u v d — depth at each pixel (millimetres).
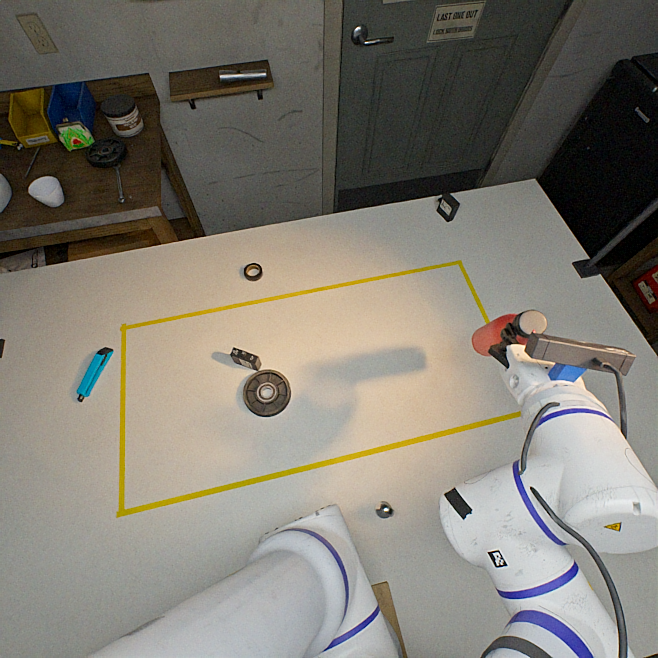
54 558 846
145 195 1193
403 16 1390
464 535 470
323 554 527
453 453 936
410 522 869
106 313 1131
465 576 820
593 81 1795
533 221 1267
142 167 1252
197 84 1356
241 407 996
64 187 1215
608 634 398
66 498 902
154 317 1122
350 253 1217
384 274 1179
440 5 1382
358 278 1173
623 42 1653
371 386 1017
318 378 1029
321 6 1309
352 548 634
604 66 1737
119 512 886
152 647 253
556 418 456
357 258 1208
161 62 1362
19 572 836
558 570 420
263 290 1159
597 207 1797
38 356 1070
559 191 2006
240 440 958
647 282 1835
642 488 369
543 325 612
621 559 831
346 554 590
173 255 1225
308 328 1098
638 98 1526
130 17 1232
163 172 1766
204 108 1540
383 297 1141
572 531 385
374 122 1757
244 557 842
